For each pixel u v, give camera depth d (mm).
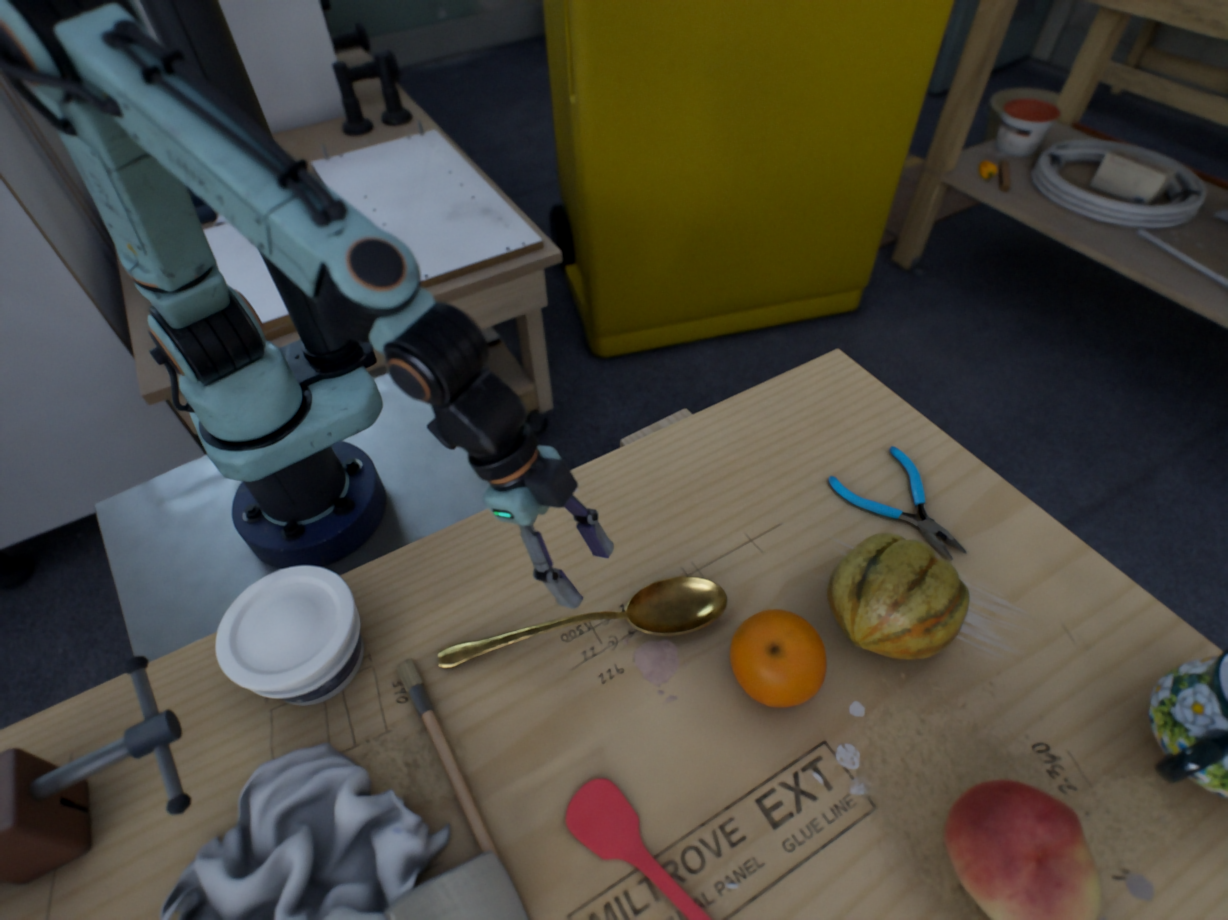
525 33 3586
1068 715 503
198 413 648
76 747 512
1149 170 1689
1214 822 454
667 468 673
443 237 1299
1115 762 481
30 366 1166
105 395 1263
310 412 700
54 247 1081
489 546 619
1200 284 1523
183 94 354
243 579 784
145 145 378
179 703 532
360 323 376
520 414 419
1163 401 1722
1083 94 1982
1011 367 1824
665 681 530
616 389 1820
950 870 441
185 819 477
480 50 3522
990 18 1615
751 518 630
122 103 357
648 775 486
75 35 348
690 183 1565
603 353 1880
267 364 658
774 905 432
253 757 503
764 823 463
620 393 1809
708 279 1778
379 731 512
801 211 1694
